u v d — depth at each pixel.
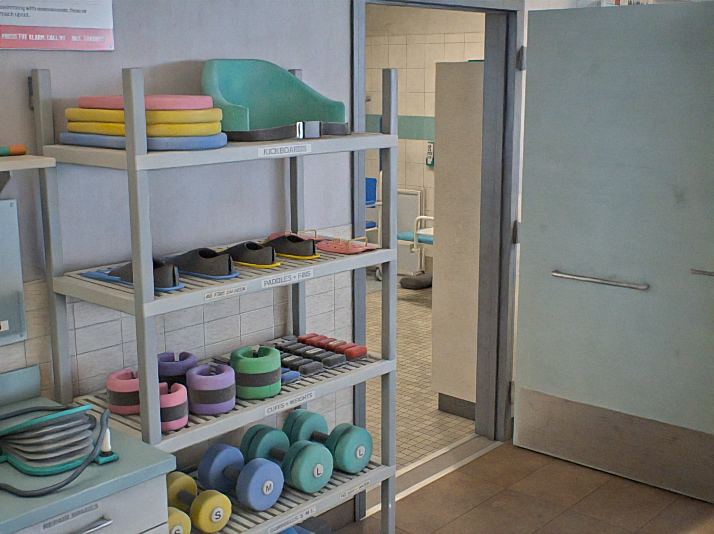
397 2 3.531
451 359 4.800
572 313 4.106
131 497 2.105
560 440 4.249
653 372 3.898
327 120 2.856
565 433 4.226
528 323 4.264
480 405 4.539
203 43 2.833
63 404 2.562
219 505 2.592
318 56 3.209
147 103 2.248
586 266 4.025
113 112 2.282
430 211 7.923
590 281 3.958
